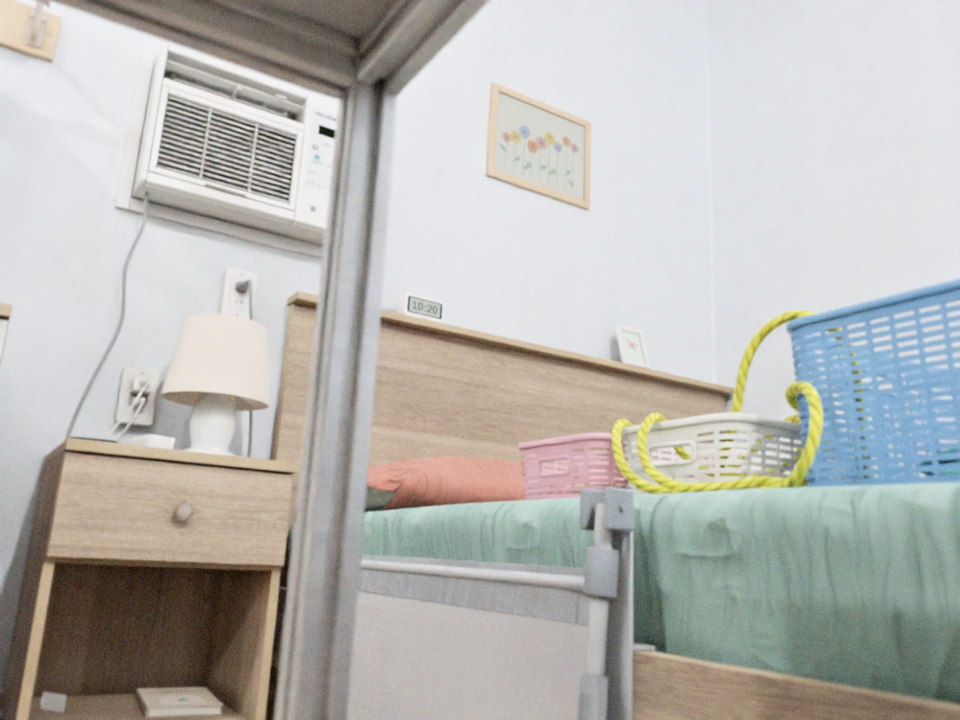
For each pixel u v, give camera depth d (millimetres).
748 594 728
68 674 1533
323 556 479
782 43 2689
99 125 1764
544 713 823
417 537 1253
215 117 1784
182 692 1534
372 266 532
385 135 556
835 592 654
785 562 697
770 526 710
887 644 614
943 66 2191
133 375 1675
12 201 1644
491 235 2291
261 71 548
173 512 1343
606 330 2463
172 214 1801
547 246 2396
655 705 745
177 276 1796
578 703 785
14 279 1620
